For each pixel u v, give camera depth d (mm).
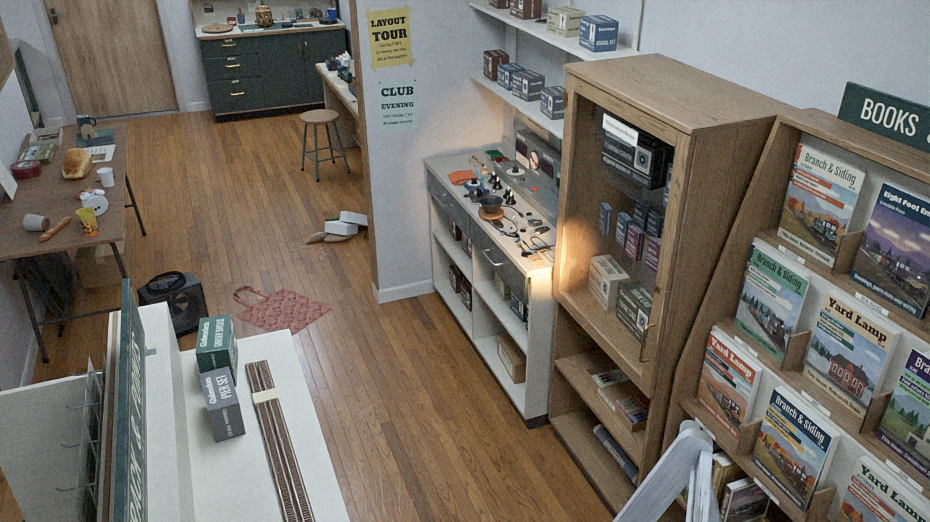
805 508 1982
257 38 6899
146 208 5499
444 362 3850
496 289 3605
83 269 4439
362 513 2983
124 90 7271
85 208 3485
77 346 3988
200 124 7149
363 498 3052
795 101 2099
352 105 5176
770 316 2097
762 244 2128
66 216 3628
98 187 3992
